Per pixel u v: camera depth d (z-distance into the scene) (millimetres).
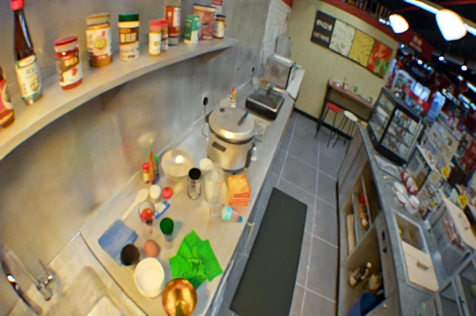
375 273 1448
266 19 2268
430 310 540
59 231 541
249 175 1237
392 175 1617
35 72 269
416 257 902
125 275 648
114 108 698
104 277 611
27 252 393
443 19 918
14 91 282
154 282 631
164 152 1153
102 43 444
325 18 3413
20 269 359
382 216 1262
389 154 1853
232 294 1522
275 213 2262
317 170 3078
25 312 356
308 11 3531
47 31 333
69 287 529
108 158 739
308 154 3367
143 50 640
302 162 3146
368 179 1975
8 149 196
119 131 763
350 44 3389
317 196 2626
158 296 620
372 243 1459
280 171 2855
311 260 1887
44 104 290
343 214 2287
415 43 2517
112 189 809
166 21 605
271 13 2378
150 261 644
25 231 384
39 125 259
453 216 716
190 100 1271
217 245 854
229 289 1548
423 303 613
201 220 930
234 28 1522
